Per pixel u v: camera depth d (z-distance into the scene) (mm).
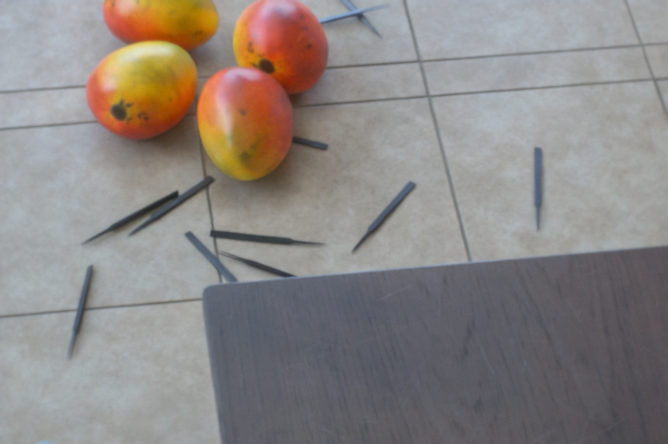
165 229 2398
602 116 2552
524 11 2670
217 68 2575
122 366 2265
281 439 1279
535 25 2654
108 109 2421
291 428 1285
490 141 2515
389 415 1295
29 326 2296
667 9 2685
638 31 2657
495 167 2487
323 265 2374
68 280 2341
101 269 2354
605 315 1356
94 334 2292
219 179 2453
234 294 1353
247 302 1349
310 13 2513
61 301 2321
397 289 1362
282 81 2483
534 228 2426
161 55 2434
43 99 2526
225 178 2455
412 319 1346
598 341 1342
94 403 2231
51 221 2398
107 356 2273
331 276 1367
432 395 1307
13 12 2624
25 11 2626
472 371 1321
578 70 2603
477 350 1332
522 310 1356
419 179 2468
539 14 2668
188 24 2514
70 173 2448
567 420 1299
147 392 2244
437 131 2525
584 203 2456
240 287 1357
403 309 1351
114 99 2411
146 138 2455
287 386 1306
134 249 2376
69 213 2407
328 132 2512
